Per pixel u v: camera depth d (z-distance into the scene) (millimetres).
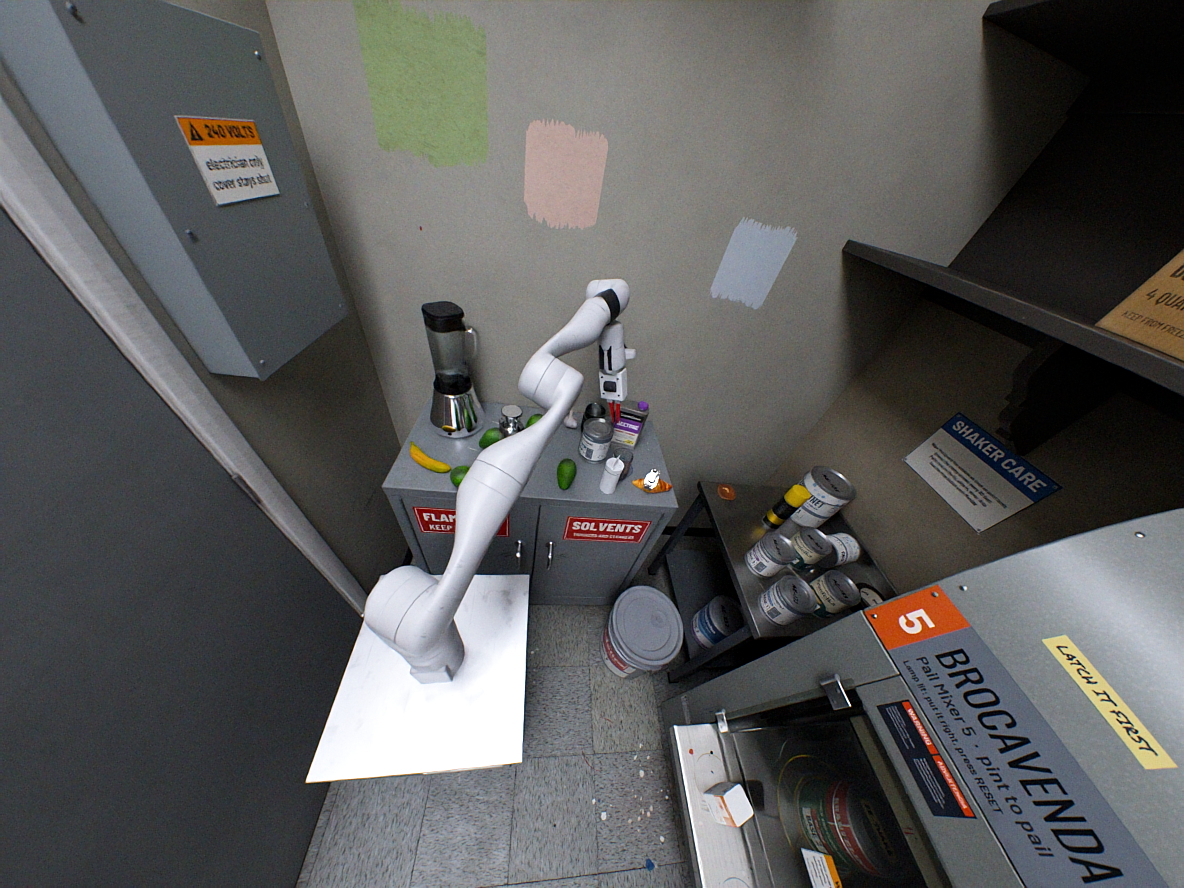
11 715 344
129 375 442
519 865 998
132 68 336
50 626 377
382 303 972
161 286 451
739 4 601
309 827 940
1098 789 321
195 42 394
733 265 946
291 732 841
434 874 954
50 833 377
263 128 511
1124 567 368
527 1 588
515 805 1094
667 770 1233
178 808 547
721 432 1434
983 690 418
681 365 1181
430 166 755
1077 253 706
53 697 381
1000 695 404
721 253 922
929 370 1002
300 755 883
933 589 494
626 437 1168
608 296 679
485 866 984
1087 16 514
